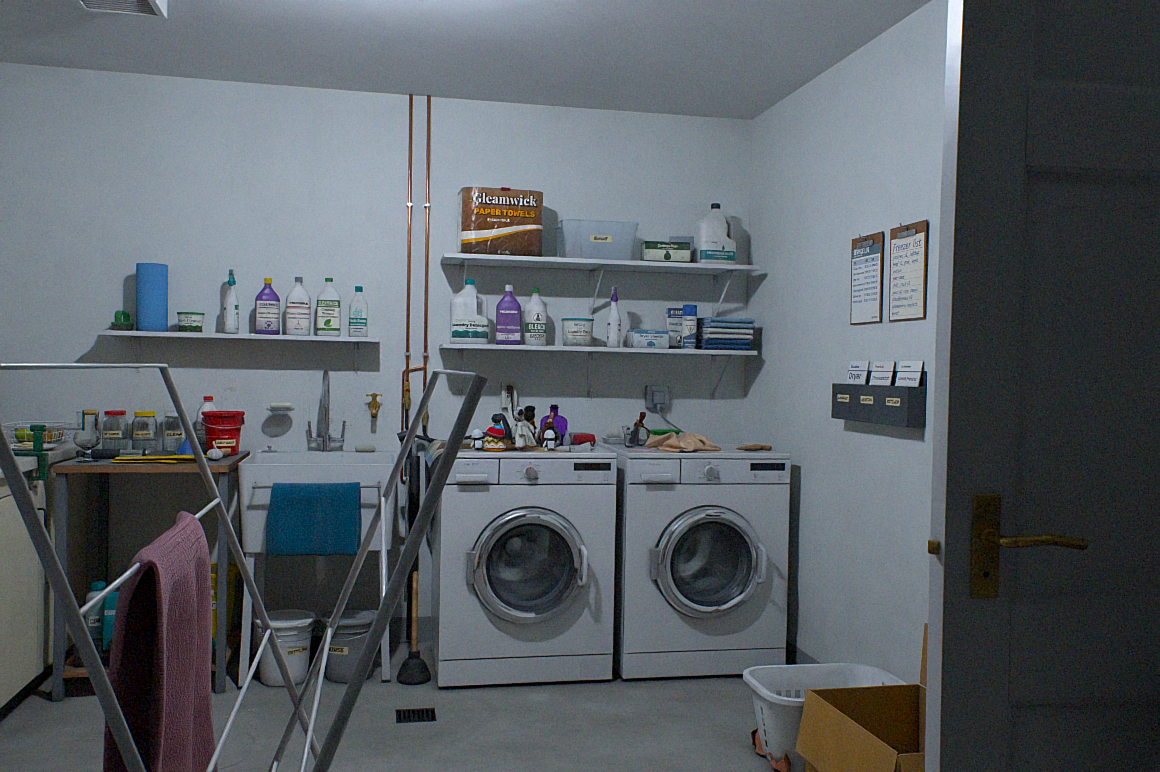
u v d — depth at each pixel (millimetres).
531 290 4511
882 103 3467
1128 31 1441
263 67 4025
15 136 4085
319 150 4314
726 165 4670
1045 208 1431
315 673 1698
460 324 4214
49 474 3670
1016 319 1421
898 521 3314
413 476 4379
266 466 3730
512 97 4377
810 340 4008
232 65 4010
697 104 4433
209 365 4254
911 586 3230
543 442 4076
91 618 3765
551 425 4098
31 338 4119
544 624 3855
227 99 4236
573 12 3322
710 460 3962
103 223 4157
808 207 4048
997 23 1401
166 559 1185
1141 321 1460
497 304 4275
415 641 3900
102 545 4148
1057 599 1449
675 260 4401
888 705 3036
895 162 3371
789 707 3039
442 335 4439
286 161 4289
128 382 4194
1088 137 1431
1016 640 1436
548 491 3842
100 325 4167
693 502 3957
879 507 3440
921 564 3173
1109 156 1438
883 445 3418
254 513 3737
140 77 4168
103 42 3771
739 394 4718
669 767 3107
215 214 4240
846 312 3703
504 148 4467
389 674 3877
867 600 3517
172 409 4231
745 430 4704
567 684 3890
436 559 4032
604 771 3066
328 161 4322
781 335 4298
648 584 3931
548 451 3860
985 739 1432
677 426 4664
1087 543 1384
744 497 3998
